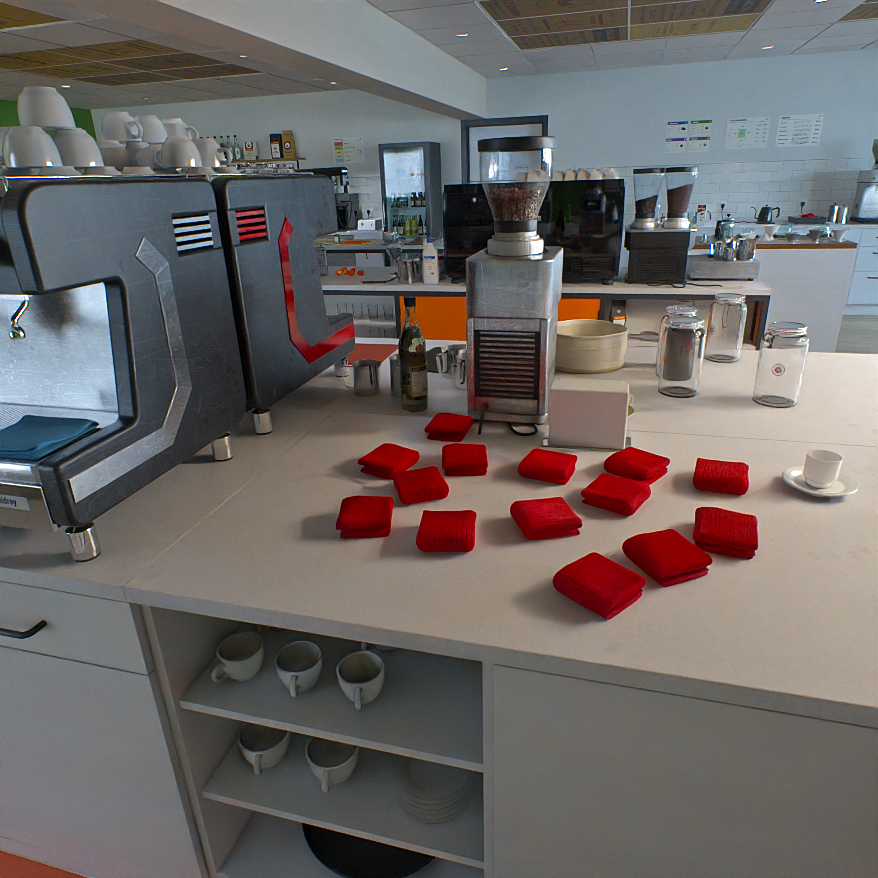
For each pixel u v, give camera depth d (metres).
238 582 1.013
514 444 1.490
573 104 7.112
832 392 1.749
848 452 1.385
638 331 3.668
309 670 1.122
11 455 1.030
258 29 2.826
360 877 1.286
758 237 5.461
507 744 0.924
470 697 1.127
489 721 0.944
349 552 1.083
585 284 3.552
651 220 3.428
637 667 0.810
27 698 1.218
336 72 3.838
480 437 1.537
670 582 0.964
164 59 5.511
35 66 5.605
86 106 8.354
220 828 1.309
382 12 4.177
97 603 1.055
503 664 0.863
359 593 0.975
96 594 1.038
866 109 6.426
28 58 5.257
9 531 1.192
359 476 1.359
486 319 1.524
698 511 1.105
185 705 1.146
